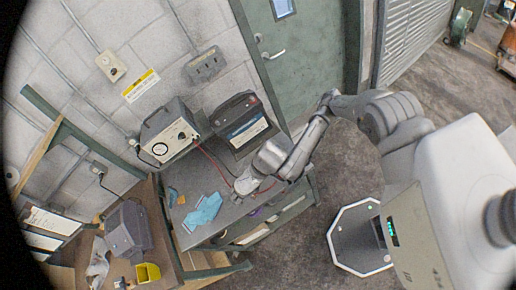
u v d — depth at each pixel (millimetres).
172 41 614
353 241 960
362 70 1571
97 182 688
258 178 518
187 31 604
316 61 1383
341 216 1086
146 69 612
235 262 1232
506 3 1918
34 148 355
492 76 1557
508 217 71
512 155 143
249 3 827
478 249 90
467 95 1550
